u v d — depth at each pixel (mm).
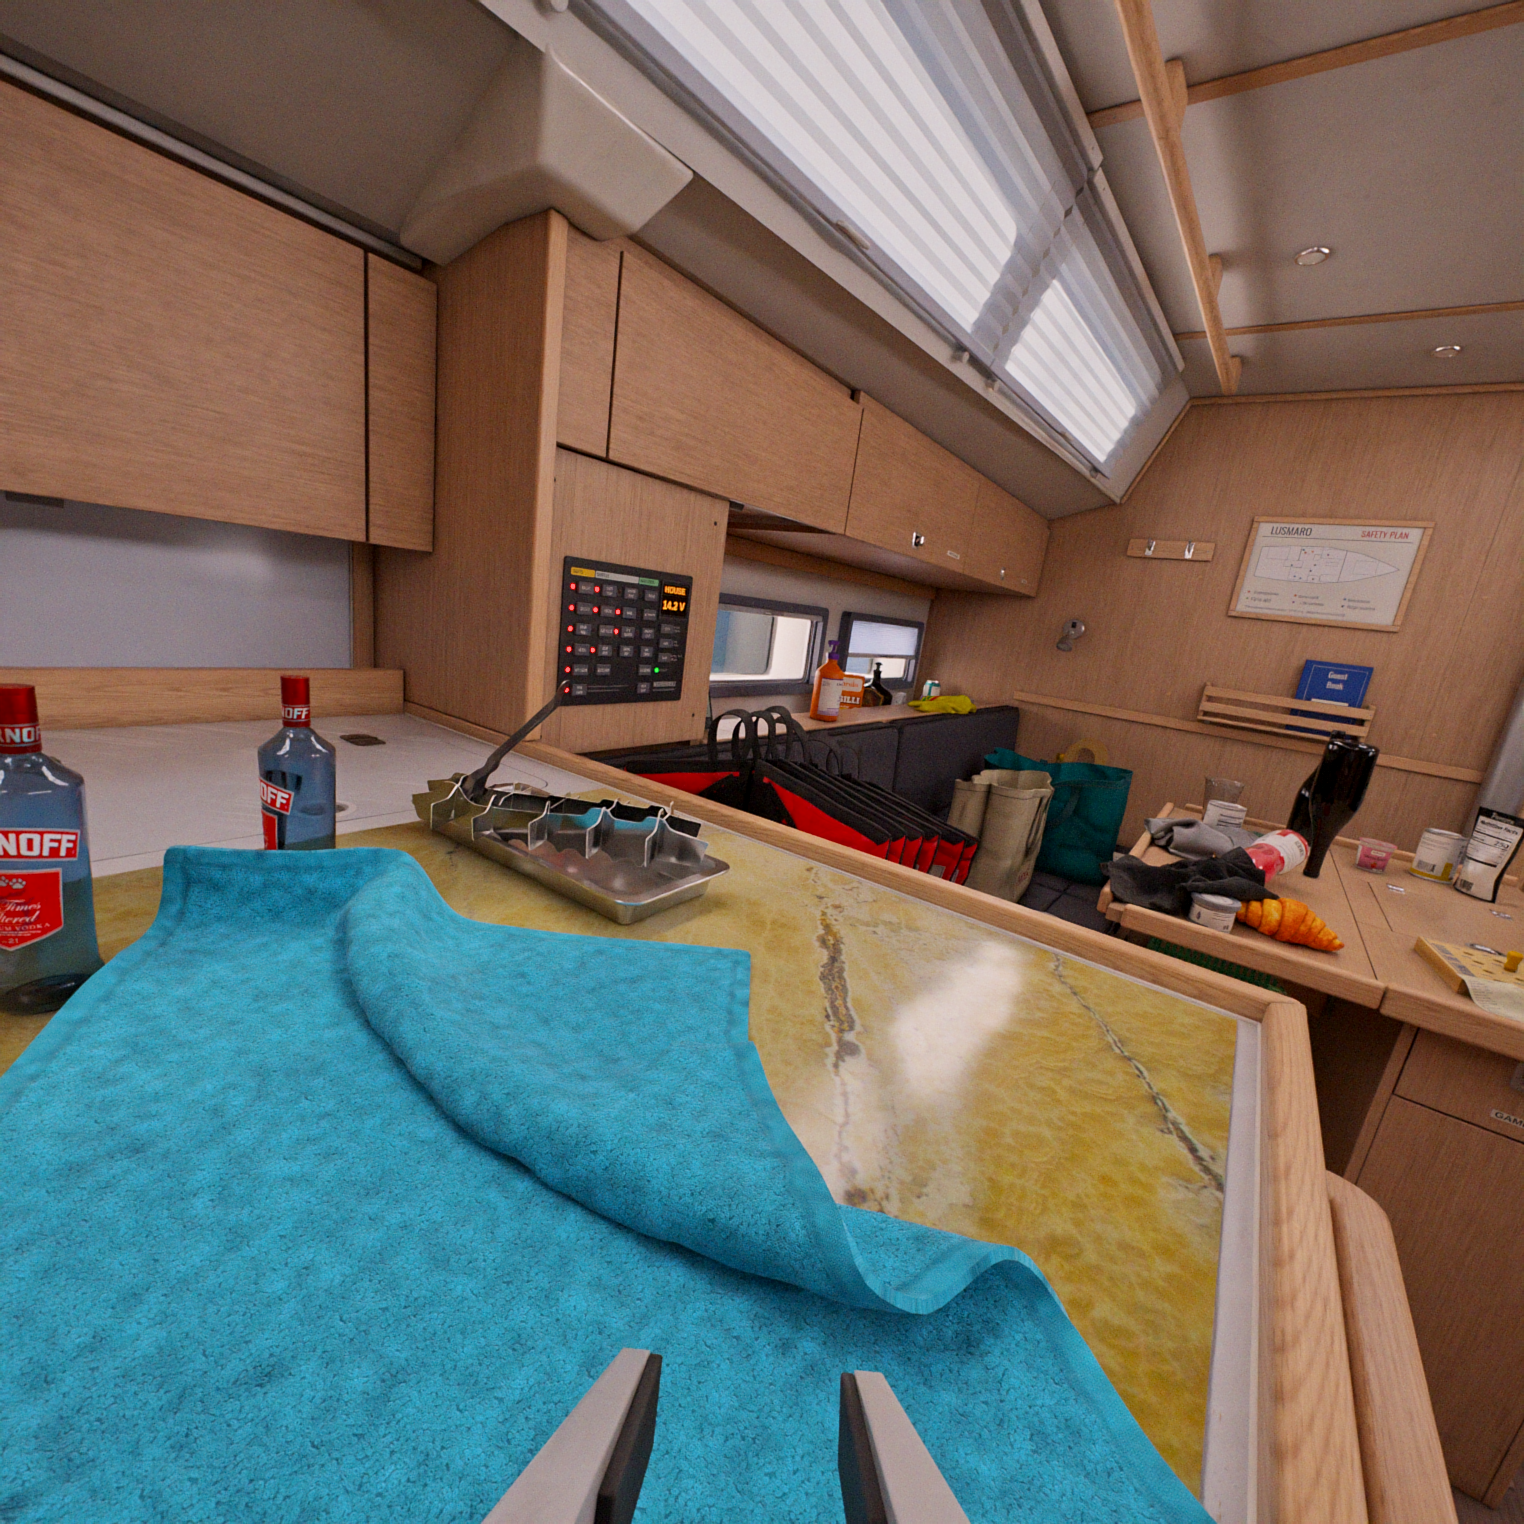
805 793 770
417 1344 208
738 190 832
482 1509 174
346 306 831
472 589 945
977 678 2807
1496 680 1958
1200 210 1331
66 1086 285
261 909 421
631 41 659
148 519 866
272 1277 222
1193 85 1045
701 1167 252
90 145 641
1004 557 2252
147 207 680
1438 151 1109
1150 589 2420
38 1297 207
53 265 641
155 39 606
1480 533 1942
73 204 642
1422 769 2063
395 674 1058
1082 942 536
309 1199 250
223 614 951
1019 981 487
